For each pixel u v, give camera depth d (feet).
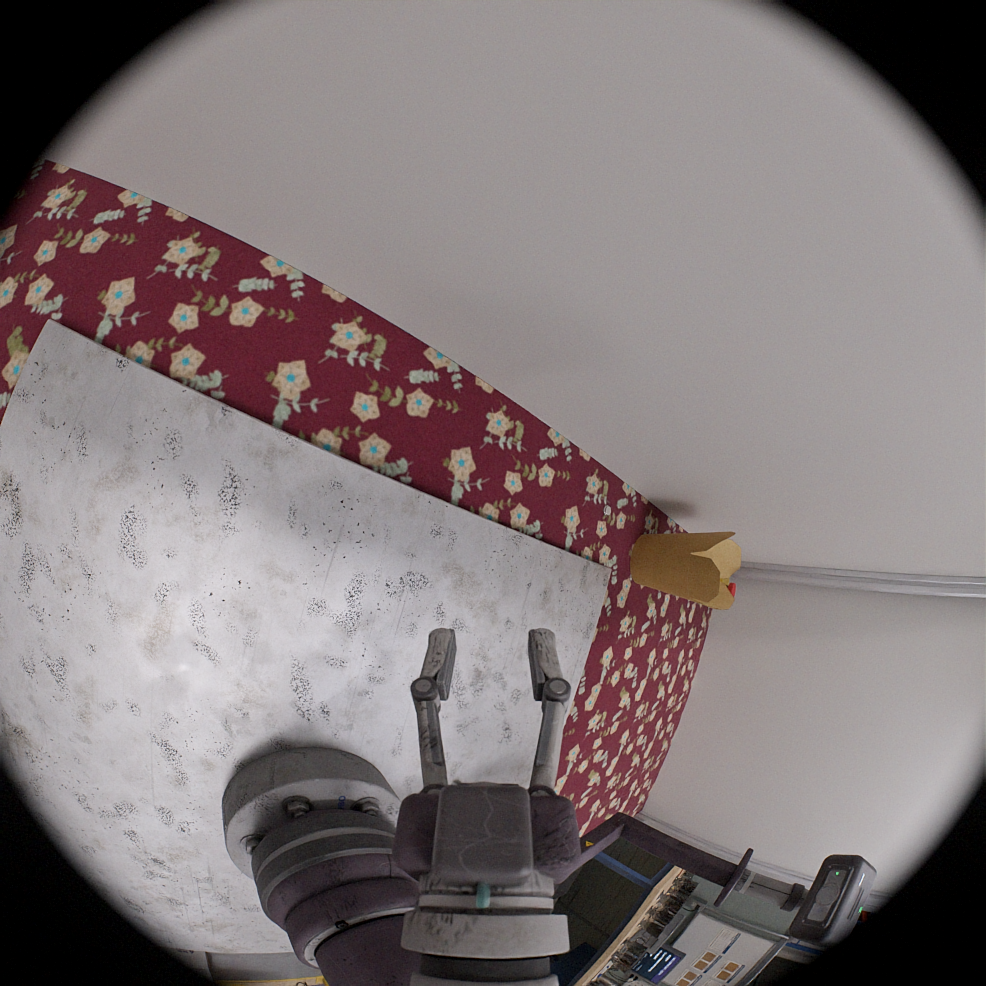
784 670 2.057
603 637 1.655
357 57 0.238
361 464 0.943
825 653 1.845
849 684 1.583
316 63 0.237
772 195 0.307
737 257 0.447
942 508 0.690
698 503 1.676
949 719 0.768
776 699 2.001
